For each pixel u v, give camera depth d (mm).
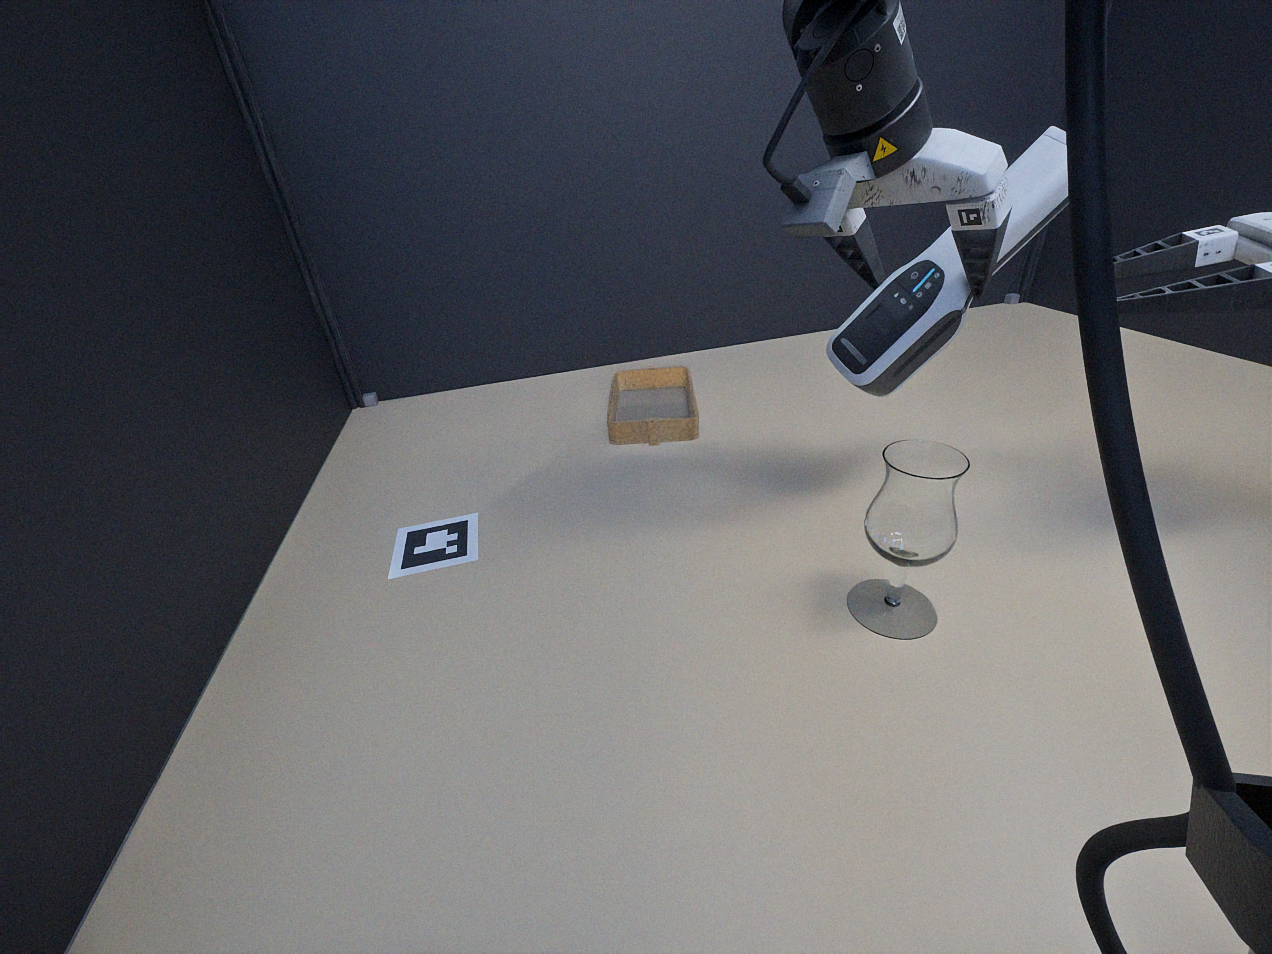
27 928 266
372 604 492
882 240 991
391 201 789
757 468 639
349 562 548
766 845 299
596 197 848
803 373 878
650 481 634
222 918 290
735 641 423
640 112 806
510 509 607
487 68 739
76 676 319
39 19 385
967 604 435
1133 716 345
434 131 760
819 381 845
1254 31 714
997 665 385
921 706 363
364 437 804
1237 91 741
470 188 804
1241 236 406
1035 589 443
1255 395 693
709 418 764
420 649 442
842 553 500
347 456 754
